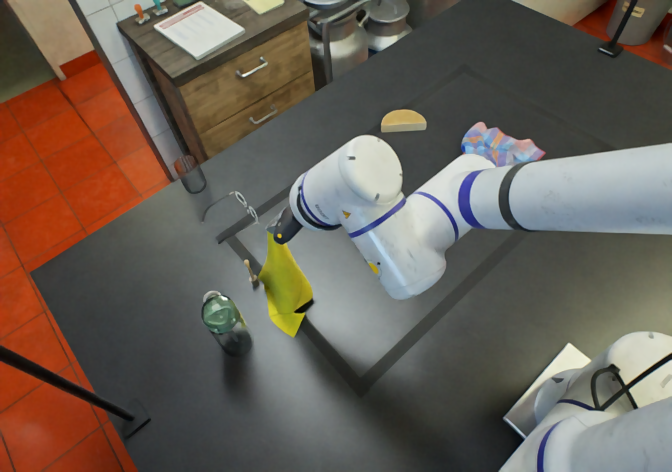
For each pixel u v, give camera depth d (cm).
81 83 305.1
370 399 96.2
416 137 137.9
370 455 90.2
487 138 132.7
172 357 104.3
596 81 146.4
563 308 104.5
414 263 62.7
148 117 204.2
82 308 112.9
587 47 156.2
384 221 61.7
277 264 94.2
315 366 100.9
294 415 95.4
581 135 133.8
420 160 132.6
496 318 104.3
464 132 137.7
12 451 177.0
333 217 66.3
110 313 111.7
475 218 62.7
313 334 105.1
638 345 69.1
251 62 166.6
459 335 102.6
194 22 163.9
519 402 92.4
